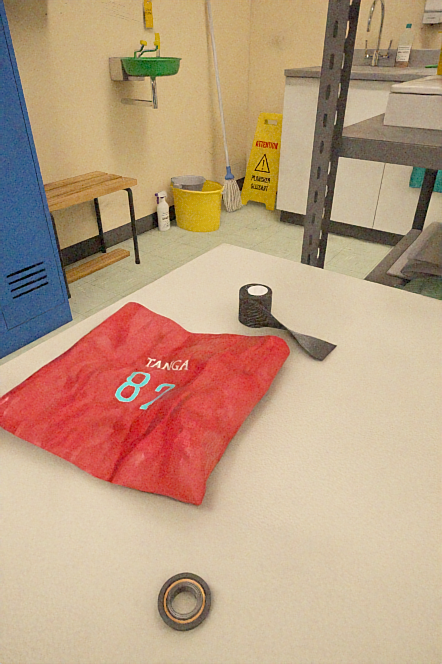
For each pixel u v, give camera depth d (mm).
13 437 415
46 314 1856
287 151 2744
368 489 368
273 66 3166
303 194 2811
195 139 3025
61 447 387
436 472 383
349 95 2407
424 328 573
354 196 2634
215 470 383
